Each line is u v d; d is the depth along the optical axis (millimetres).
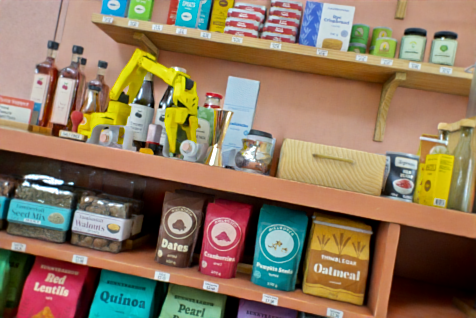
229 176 961
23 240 1025
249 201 1539
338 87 1544
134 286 1056
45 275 1079
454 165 1157
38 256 1097
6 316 1135
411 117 1515
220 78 1587
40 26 1665
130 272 978
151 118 1356
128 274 1060
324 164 979
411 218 919
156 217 1567
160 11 1623
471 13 1516
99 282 1059
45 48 1658
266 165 1064
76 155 997
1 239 1010
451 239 1468
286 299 942
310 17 1379
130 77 1180
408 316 978
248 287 964
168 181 1570
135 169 982
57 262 1093
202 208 1052
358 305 989
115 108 1182
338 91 1544
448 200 1156
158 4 1625
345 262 998
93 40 1641
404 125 1516
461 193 1082
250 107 1303
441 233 1472
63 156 999
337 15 1371
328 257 1003
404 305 1074
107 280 1060
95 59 1636
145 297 1049
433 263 1469
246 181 956
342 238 1018
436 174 940
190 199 1057
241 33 1398
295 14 1499
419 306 1094
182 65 1603
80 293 1064
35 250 1001
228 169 962
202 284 961
